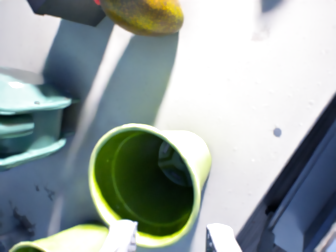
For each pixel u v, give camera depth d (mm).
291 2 291
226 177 349
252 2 307
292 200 941
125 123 401
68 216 478
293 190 947
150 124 383
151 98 377
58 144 395
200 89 346
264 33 306
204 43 335
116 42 386
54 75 443
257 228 1234
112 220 296
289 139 312
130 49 379
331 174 881
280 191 1168
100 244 410
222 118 340
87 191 452
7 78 349
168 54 357
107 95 406
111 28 386
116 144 298
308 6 286
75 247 377
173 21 312
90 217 457
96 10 365
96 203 296
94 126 425
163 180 372
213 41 330
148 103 380
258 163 330
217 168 352
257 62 313
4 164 318
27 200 517
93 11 364
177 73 355
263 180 331
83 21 372
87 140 435
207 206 366
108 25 388
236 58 322
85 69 416
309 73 294
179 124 365
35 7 310
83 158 444
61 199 479
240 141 335
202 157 309
